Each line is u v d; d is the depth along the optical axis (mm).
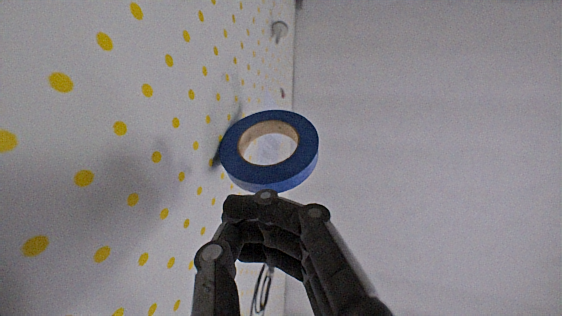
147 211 164
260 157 440
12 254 93
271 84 483
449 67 640
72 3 107
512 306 779
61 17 103
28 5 91
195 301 97
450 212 742
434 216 757
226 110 278
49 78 100
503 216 707
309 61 730
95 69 120
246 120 290
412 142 721
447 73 646
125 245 147
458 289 809
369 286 76
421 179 746
